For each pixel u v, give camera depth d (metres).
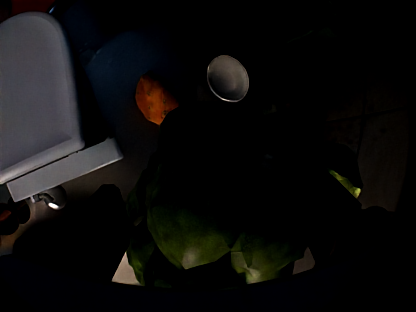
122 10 0.401
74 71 0.134
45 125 0.125
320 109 0.442
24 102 0.121
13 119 0.117
